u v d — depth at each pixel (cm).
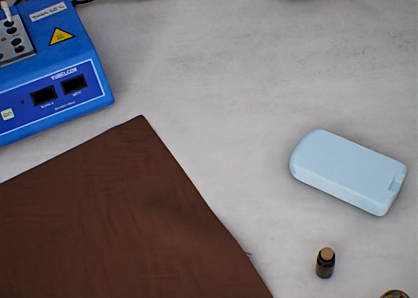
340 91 109.9
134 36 120.9
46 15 112.5
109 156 105.0
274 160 102.6
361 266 91.1
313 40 117.3
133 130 107.8
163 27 121.8
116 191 101.1
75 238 96.7
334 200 97.7
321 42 116.8
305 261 92.2
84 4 127.1
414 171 99.7
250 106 109.3
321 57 114.7
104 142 106.8
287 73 113.1
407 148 102.2
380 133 104.3
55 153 106.3
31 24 111.5
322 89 110.4
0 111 104.6
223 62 115.6
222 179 101.2
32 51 107.3
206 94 111.5
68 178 103.1
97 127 108.9
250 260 92.8
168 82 113.7
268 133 105.8
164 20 122.9
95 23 123.7
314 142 99.4
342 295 88.8
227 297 89.6
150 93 112.5
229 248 93.0
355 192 93.8
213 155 104.0
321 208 97.0
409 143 102.8
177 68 115.5
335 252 92.7
